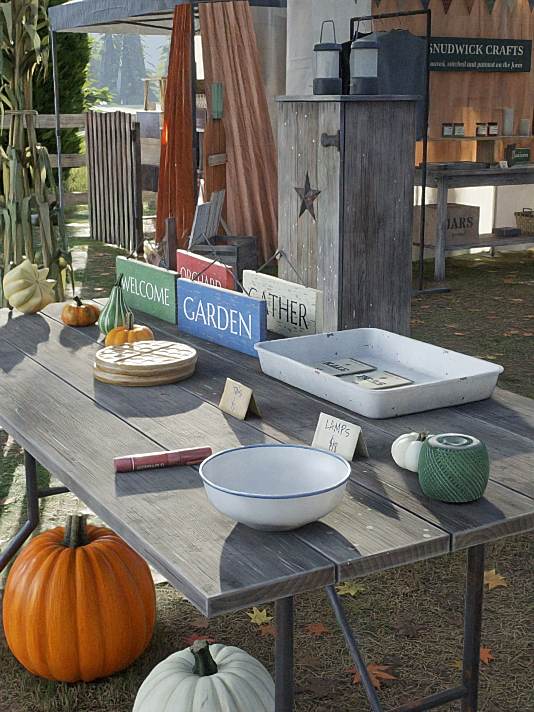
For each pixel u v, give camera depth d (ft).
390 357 6.245
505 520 3.903
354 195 12.544
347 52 22.428
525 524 3.962
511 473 4.383
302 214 13.208
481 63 25.525
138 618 7.222
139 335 6.371
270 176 24.314
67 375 5.963
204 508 4.019
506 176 23.983
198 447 4.522
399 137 12.700
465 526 3.842
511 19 25.892
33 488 7.481
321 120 12.575
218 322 6.656
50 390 5.656
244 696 6.088
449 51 24.971
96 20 29.142
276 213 24.534
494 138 25.053
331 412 5.243
